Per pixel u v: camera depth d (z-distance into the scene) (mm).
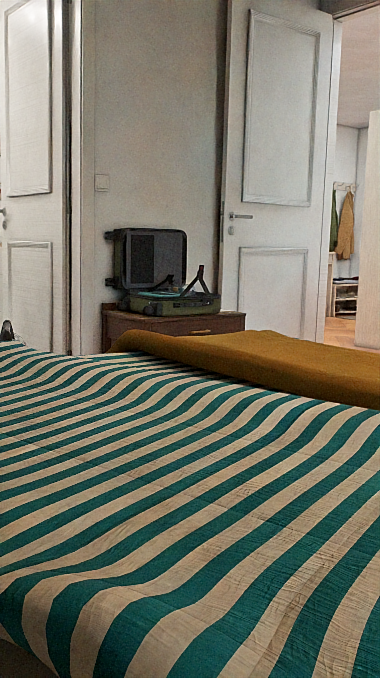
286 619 461
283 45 3913
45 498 663
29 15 3606
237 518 630
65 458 788
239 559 547
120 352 1722
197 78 3721
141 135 3546
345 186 8467
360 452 836
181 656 379
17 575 477
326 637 442
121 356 1619
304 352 1665
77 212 3406
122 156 3492
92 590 433
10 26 3817
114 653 385
